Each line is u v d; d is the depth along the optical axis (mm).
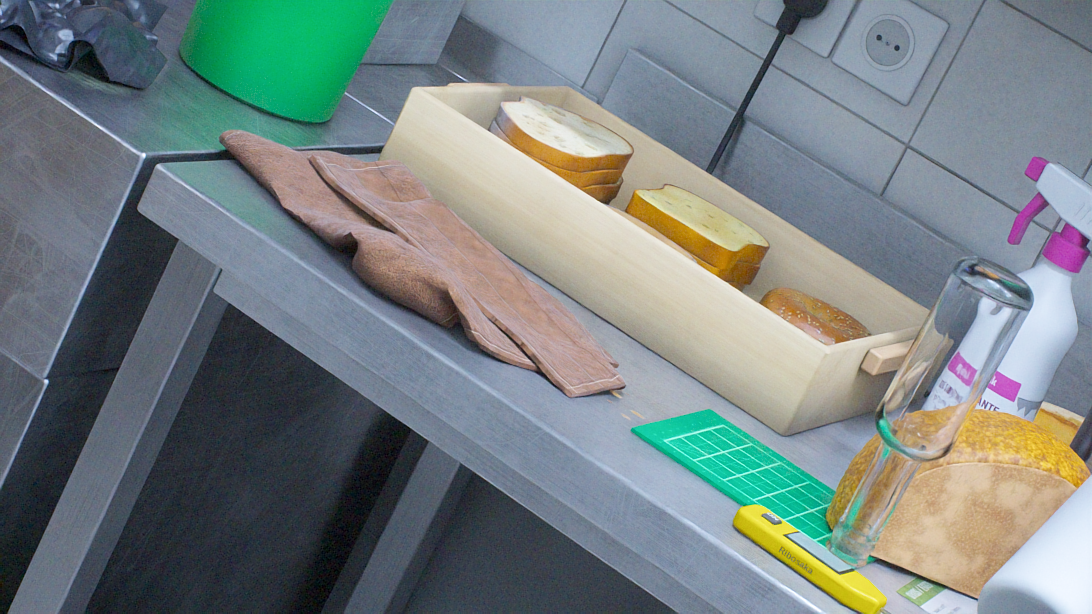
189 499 2458
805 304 2375
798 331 2171
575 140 2374
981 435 2019
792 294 2367
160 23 2426
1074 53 2504
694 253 2355
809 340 2166
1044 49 2516
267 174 2145
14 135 2152
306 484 2635
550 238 2257
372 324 2025
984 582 2038
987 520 2019
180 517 2462
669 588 1986
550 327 2113
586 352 2103
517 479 2033
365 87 2536
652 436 2037
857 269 2425
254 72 2313
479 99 2395
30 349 2158
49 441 2211
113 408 2177
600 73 2707
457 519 2809
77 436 2242
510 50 2744
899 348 2274
